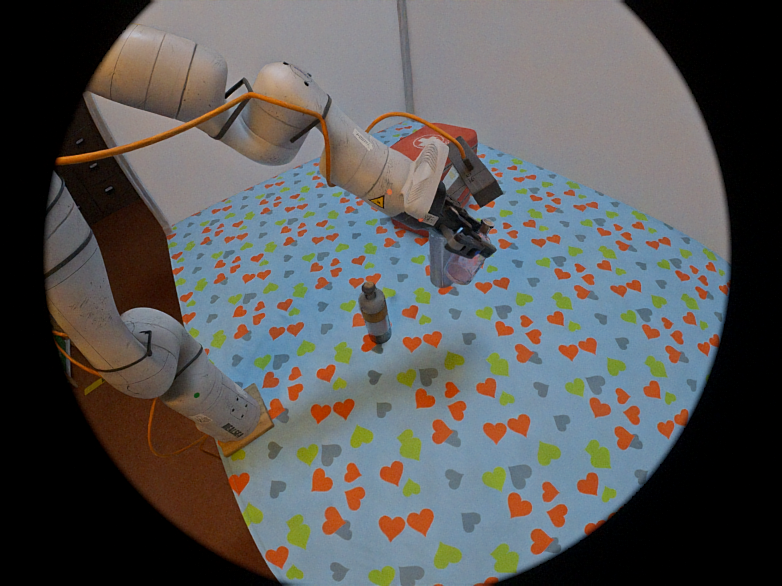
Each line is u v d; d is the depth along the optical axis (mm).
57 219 207
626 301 662
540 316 670
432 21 1155
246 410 528
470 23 1028
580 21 738
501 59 1012
